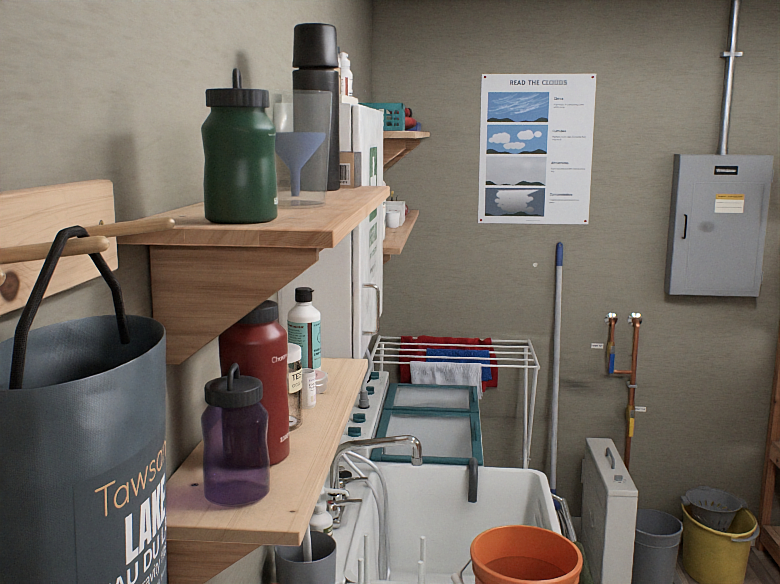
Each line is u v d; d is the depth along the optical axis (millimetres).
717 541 3040
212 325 892
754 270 3112
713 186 3060
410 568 2191
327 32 1216
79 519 511
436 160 3218
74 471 502
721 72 3059
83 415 501
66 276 656
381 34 3135
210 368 1126
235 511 877
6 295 569
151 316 900
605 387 3353
